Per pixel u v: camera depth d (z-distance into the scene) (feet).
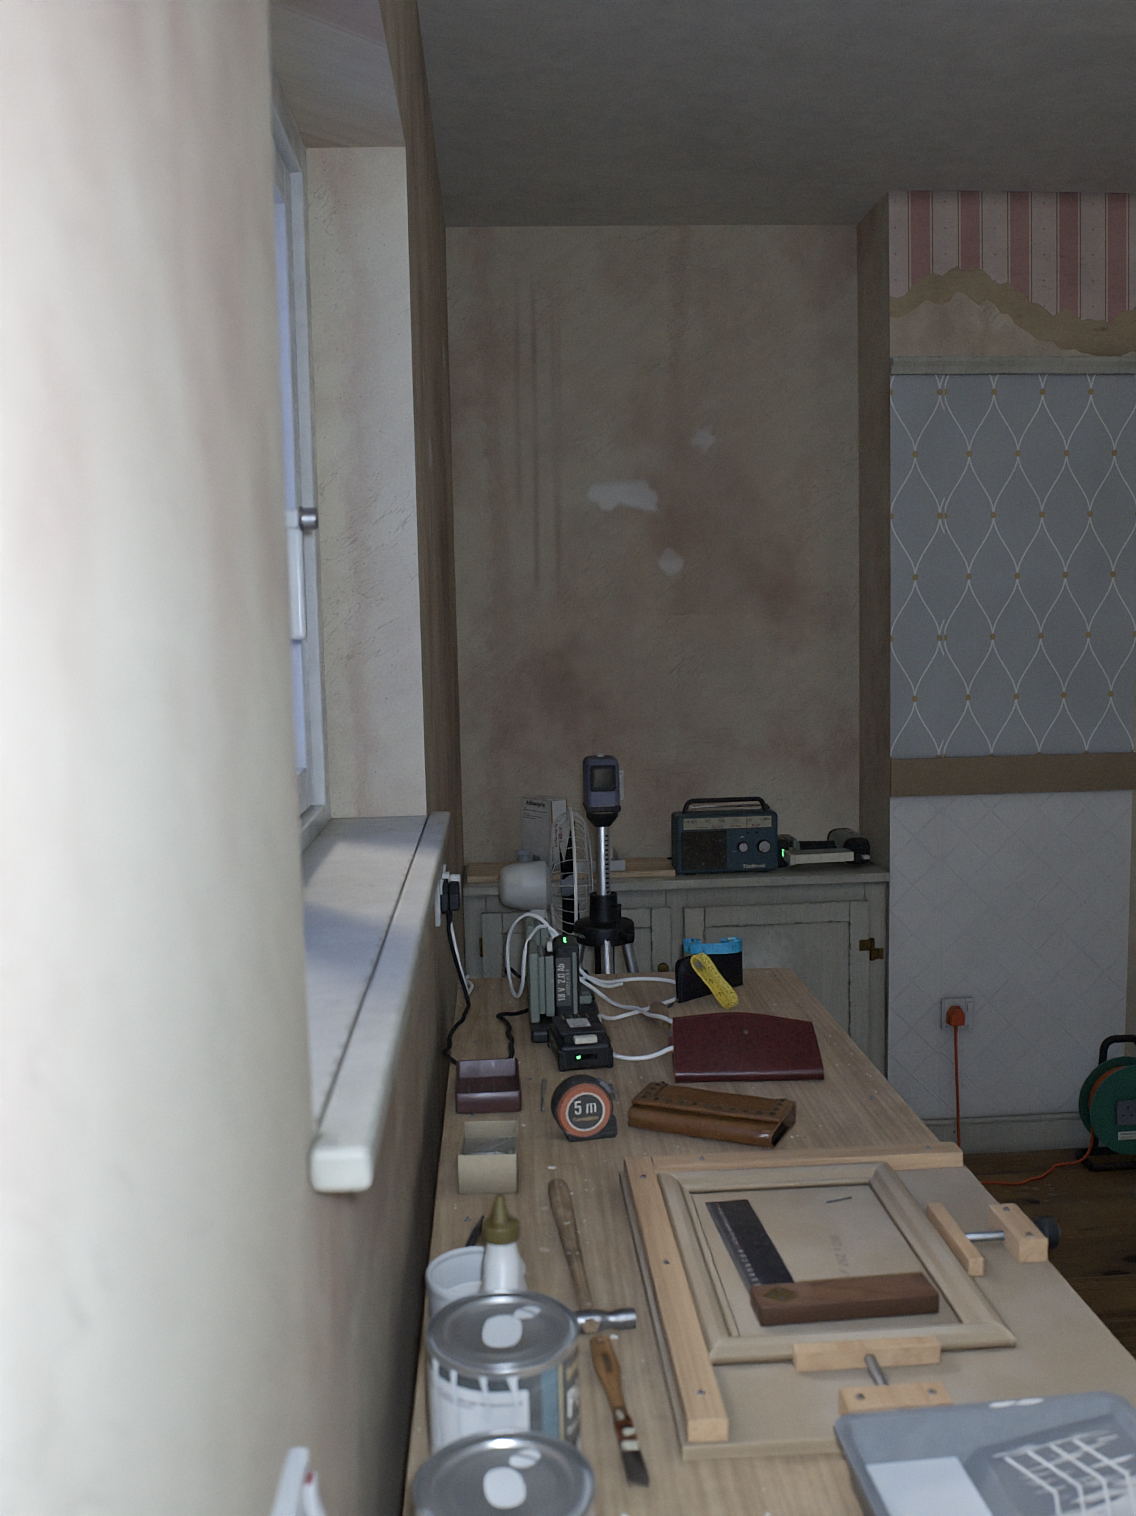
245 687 1.850
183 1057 1.430
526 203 11.004
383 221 5.978
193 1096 1.469
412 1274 4.546
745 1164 4.634
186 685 1.496
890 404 10.999
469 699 12.076
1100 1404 3.036
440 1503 2.419
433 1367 2.858
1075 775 11.379
